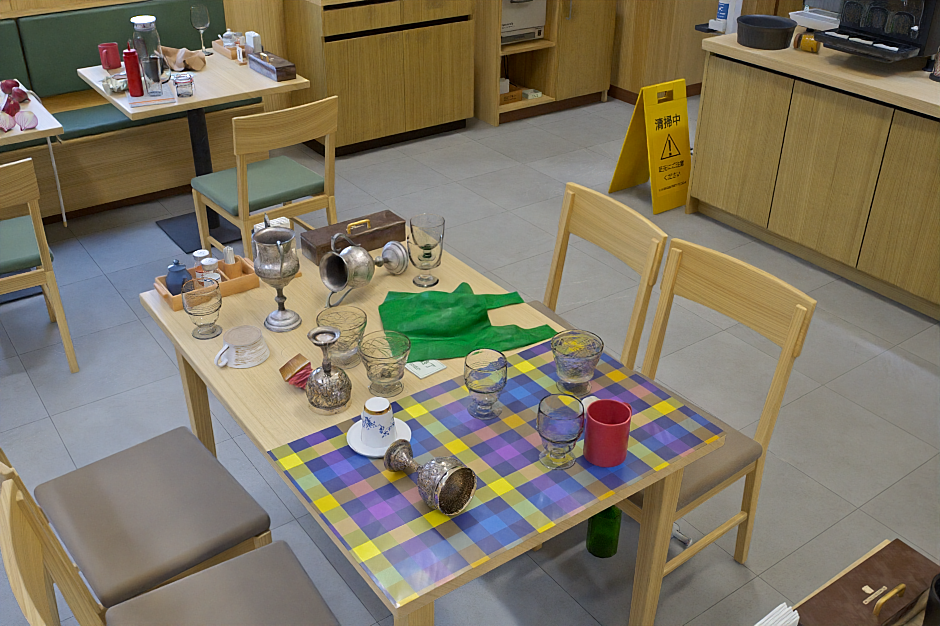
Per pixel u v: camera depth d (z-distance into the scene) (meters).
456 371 1.944
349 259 2.134
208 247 3.747
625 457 1.689
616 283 3.804
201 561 1.886
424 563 1.467
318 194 3.640
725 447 2.175
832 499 2.668
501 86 5.551
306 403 1.840
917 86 3.405
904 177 3.432
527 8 5.369
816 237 3.840
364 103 4.920
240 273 2.278
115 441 2.873
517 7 5.323
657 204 4.399
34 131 3.241
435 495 1.521
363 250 2.163
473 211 4.420
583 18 5.510
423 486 1.535
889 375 3.231
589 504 1.589
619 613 2.298
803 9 4.090
